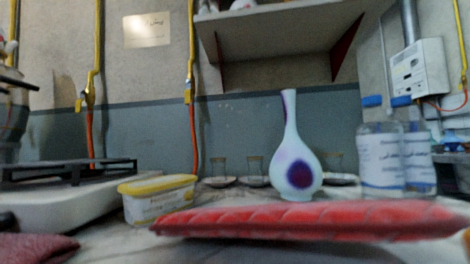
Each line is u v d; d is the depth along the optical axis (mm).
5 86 463
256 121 563
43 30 698
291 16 395
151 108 613
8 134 473
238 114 572
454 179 1483
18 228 196
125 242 198
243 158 560
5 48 521
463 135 1402
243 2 438
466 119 1378
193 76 547
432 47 1518
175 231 158
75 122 649
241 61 584
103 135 630
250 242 185
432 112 1621
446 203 272
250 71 578
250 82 575
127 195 246
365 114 2506
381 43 2144
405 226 96
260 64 575
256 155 555
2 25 727
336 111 534
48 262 156
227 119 576
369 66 2380
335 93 538
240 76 581
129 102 626
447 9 1468
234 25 416
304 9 377
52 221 196
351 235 108
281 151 333
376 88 2278
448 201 280
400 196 275
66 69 671
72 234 221
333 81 537
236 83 581
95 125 637
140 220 234
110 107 634
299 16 397
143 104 619
